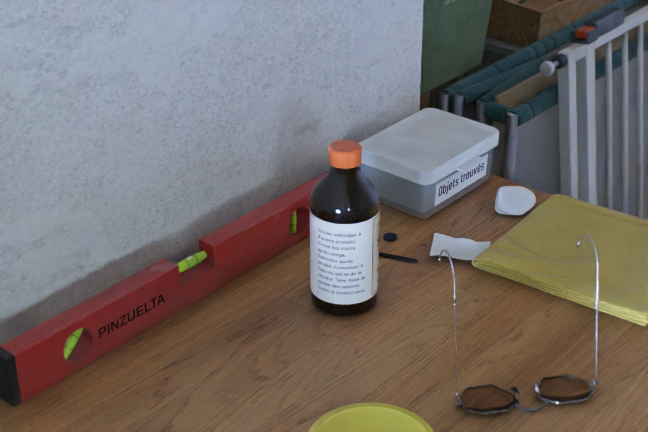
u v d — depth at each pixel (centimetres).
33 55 105.0
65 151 111.2
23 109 106.0
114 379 110.0
